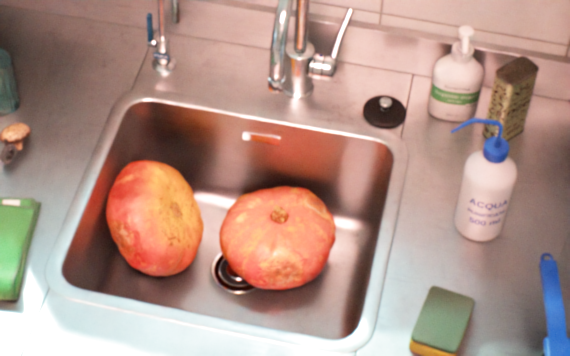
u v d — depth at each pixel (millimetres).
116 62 1985
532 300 1655
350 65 1981
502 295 1662
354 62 1980
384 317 1639
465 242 1728
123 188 1851
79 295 1662
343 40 1952
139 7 2009
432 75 1862
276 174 1974
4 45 2013
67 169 1824
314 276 1880
